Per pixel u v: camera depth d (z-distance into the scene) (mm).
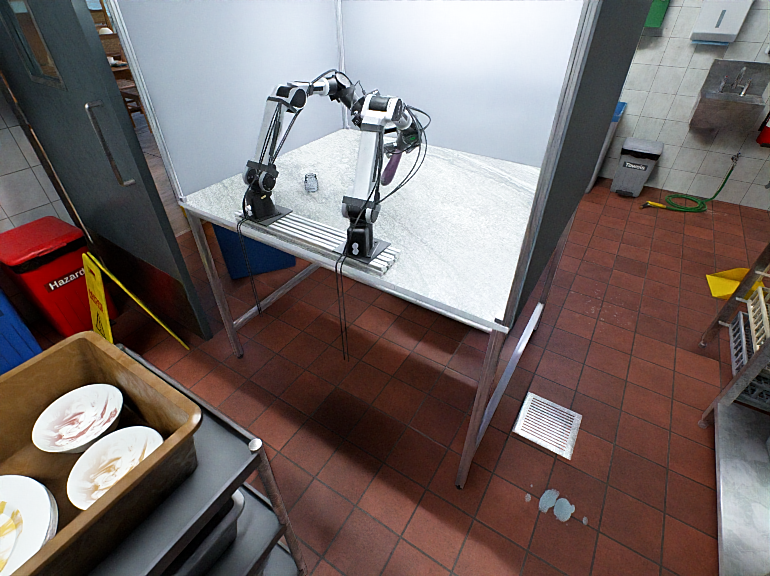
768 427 1569
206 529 969
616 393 1911
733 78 3076
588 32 593
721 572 1200
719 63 3073
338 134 2148
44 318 2186
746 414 1615
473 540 1414
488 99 1747
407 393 1908
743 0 2763
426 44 1765
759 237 3049
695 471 1612
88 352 835
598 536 1424
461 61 1724
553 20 1477
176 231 3099
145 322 2291
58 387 807
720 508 1337
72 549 566
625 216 3308
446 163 1823
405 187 1617
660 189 3725
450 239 1301
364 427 1764
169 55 1326
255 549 938
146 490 650
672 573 1337
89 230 2320
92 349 824
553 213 917
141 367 756
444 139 1957
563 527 1447
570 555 1378
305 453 1668
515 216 1426
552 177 731
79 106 1561
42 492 673
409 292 1098
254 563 901
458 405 1856
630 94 3483
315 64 1892
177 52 1344
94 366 852
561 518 1471
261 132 1254
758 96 3031
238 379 1971
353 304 2420
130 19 1198
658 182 3718
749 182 3364
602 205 3465
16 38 1591
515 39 1573
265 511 1004
